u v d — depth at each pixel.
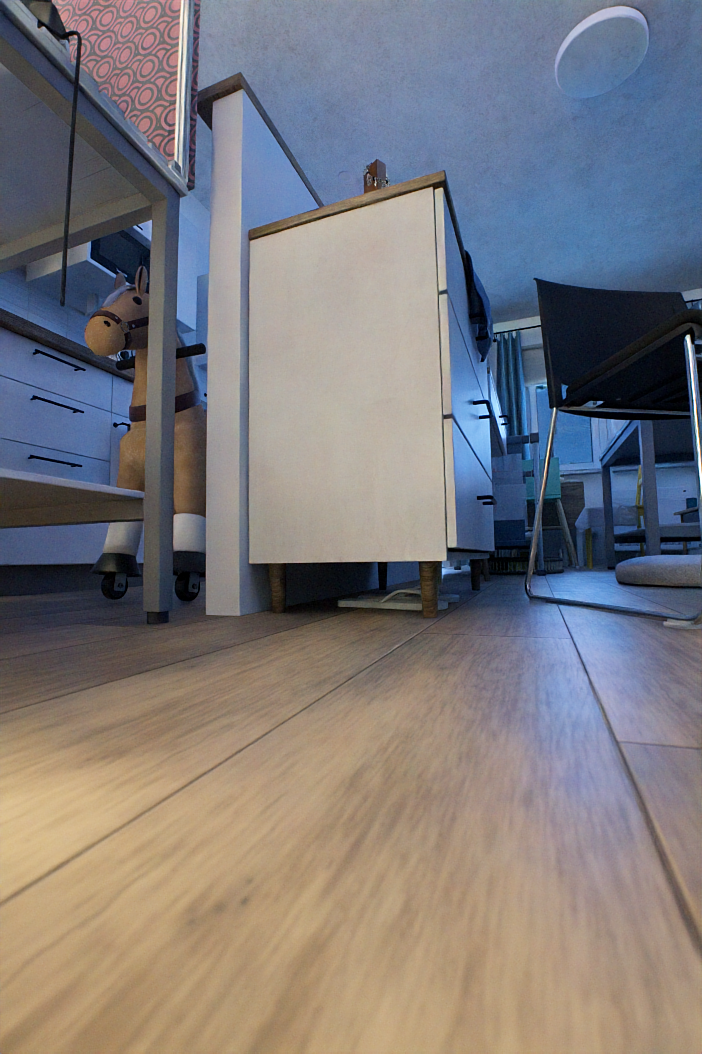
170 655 0.537
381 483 0.849
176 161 0.897
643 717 0.304
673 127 2.765
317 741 0.277
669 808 0.193
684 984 0.111
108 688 0.398
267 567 1.013
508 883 0.151
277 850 0.172
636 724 0.291
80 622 0.840
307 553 0.895
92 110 0.706
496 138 2.866
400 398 0.846
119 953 0.125
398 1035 0.101
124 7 1.034
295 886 0.152
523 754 0.252
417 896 0.146
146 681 0.421
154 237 0.869
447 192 0.865
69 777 0.231
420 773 0.233
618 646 0.541
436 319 0.831
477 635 0.641
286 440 0.927
